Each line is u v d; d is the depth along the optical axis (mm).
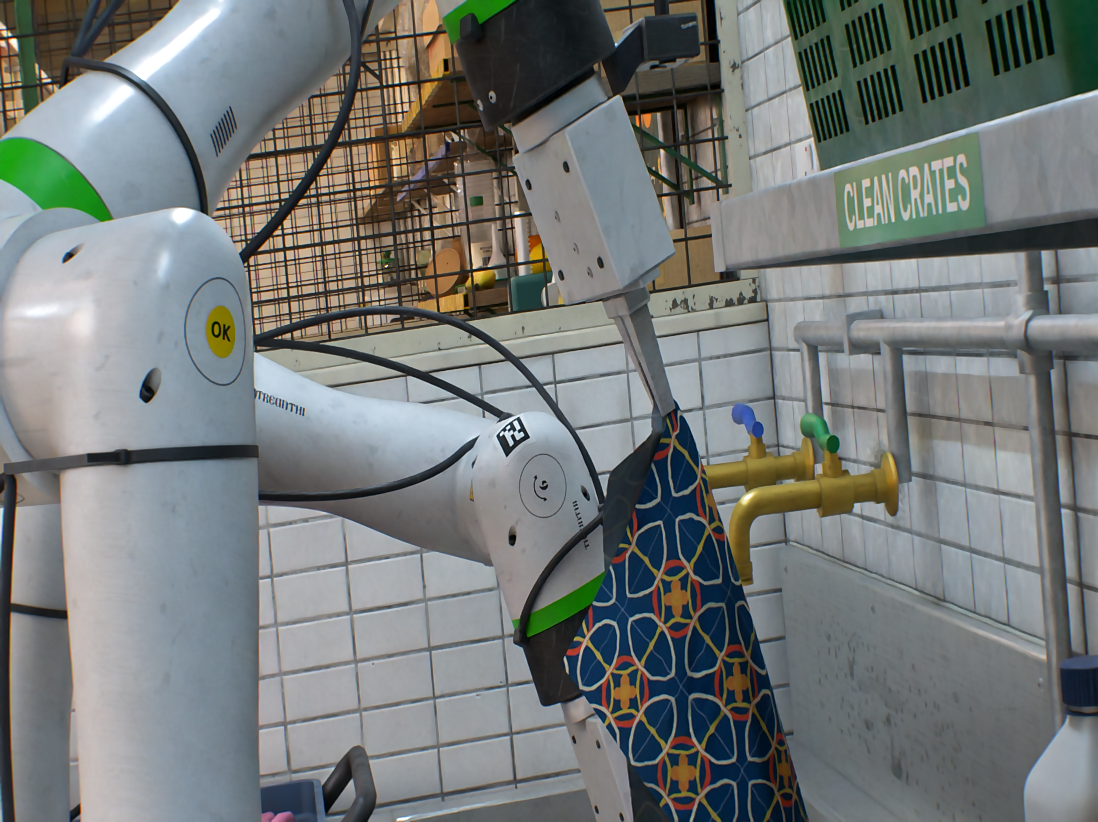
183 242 1118
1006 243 1243
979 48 880
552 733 2925
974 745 2138
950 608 2230
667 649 1486
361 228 10440
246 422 1142
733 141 2979
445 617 2902
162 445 1106
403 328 2933
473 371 2900
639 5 2967
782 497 2252
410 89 9057
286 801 2834
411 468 2013
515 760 2919
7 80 8659
